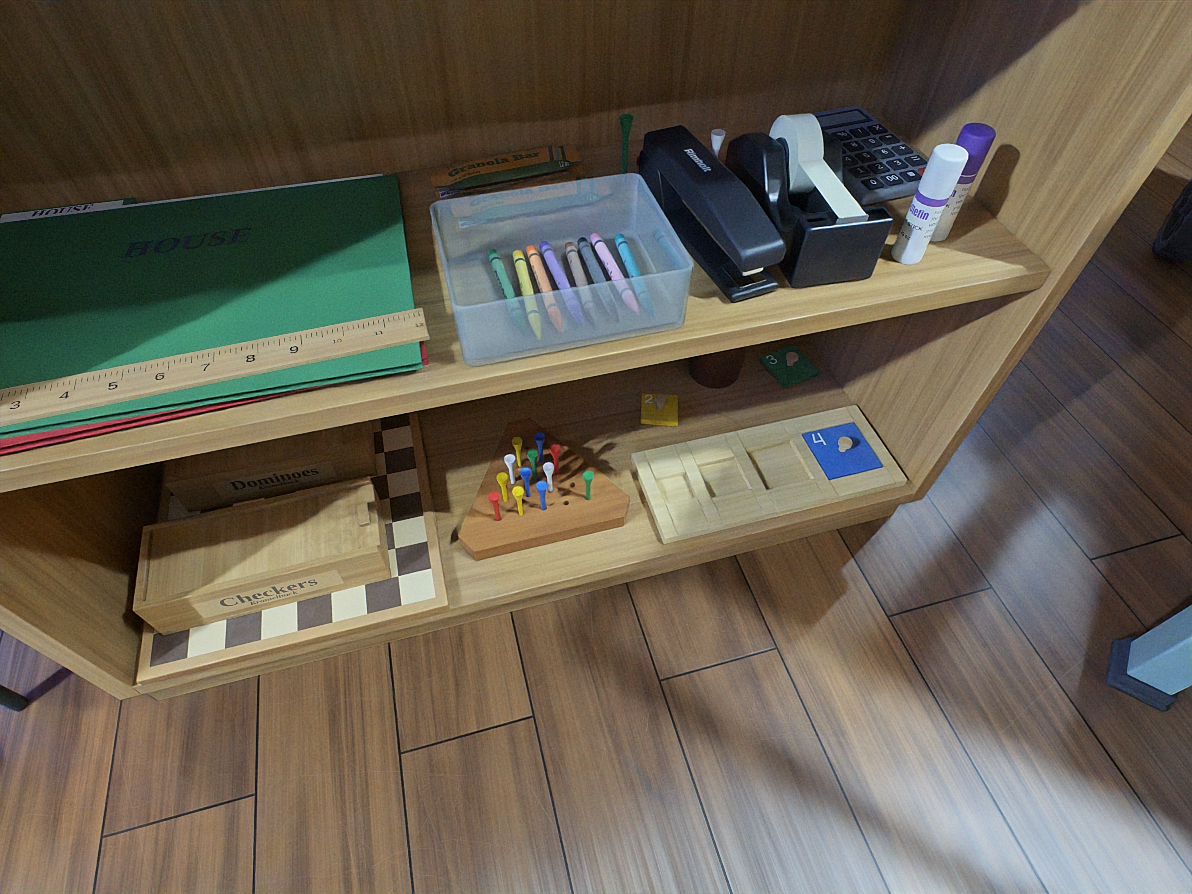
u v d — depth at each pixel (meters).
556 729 0.642
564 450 0.721
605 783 0.613
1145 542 0.771
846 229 0.445
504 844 0.583
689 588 0.732
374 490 0.640
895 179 0.544
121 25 0.447
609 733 0.640
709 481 0.716
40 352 0.415
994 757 0.629
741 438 0.743
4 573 0.464
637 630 0.703
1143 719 0.651
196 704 0.654
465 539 0.654
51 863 0.573
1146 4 0.400
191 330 0.428
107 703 0.654
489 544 0.651
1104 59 0.430
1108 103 0.433
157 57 0.466
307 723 0.644
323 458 0.668
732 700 0.660
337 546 0.601
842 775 0.619
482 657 0.684
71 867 0.571
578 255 0.503
